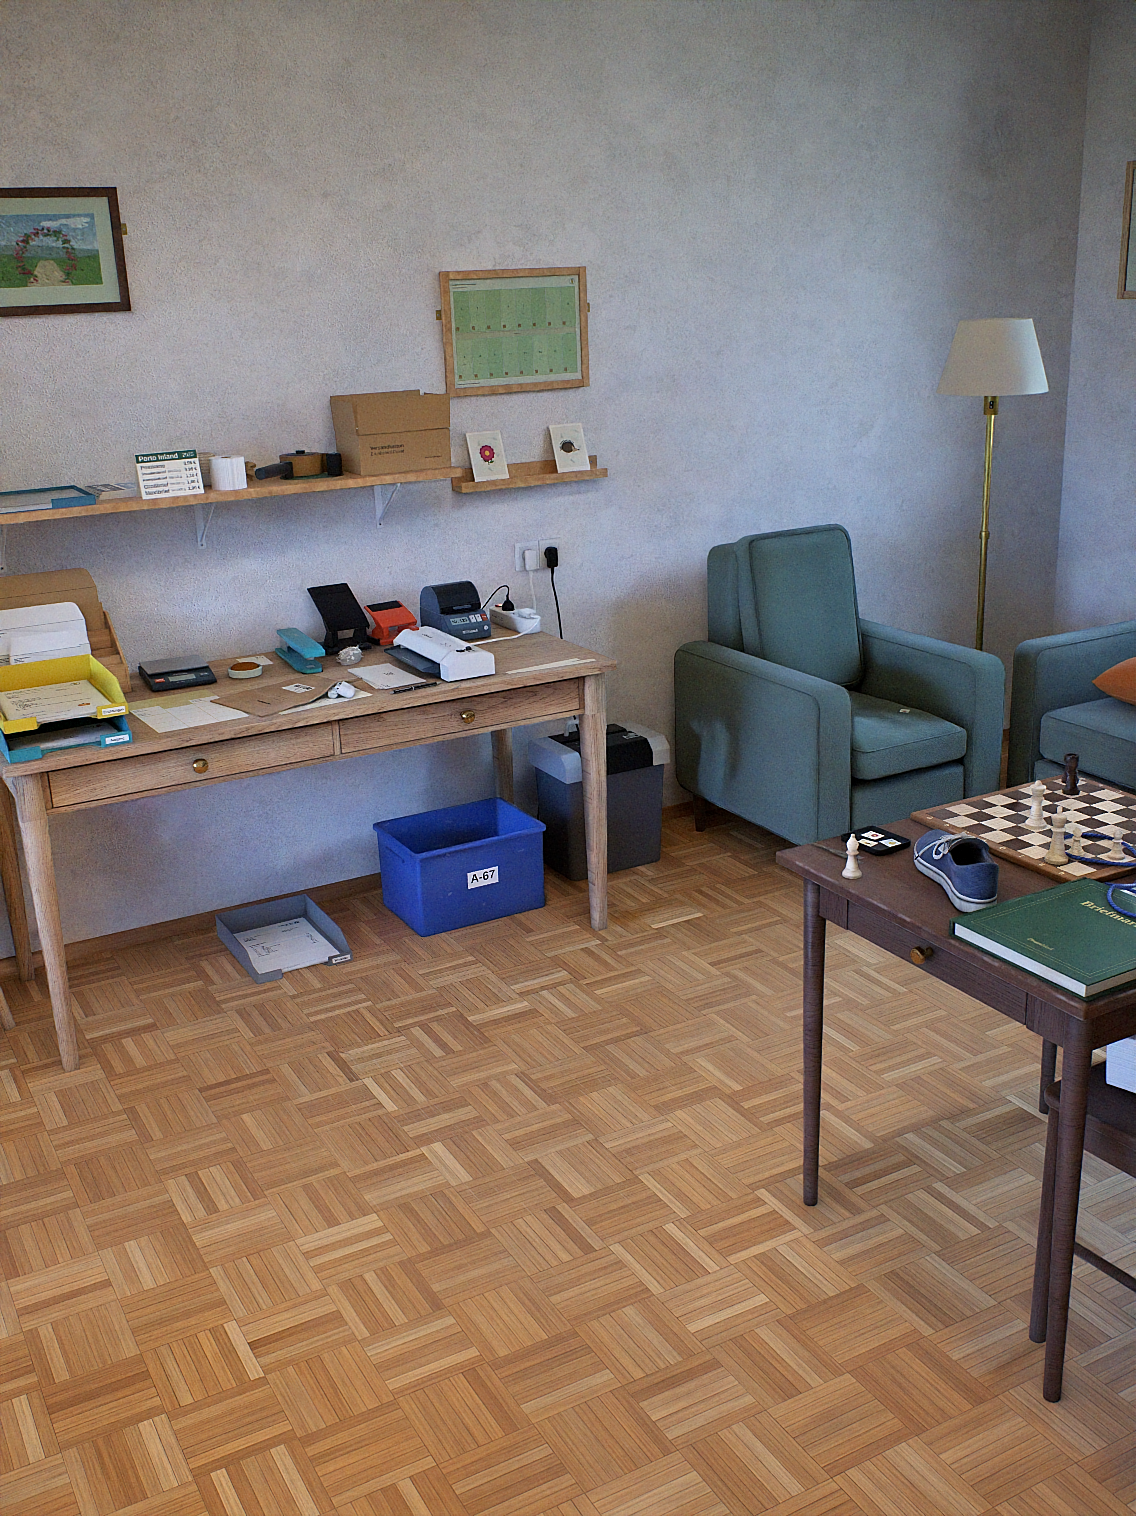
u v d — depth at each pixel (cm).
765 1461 222.0
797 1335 247.7
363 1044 347.1
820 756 401.4
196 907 411.8
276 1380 242.1
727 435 456.5
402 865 403.9
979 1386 235.1
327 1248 274.6
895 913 236.7
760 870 437.9
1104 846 255.8
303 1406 236.3
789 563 439.8
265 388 385.1
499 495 424.7
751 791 429.1
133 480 375.0
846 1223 276.1
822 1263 265.3
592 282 421.9
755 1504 214.3
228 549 391.0
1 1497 220.7
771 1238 272.6
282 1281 266.0
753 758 425.6
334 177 380.1
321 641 409.9
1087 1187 283.9
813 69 438.9
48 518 343.5
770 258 448.1
